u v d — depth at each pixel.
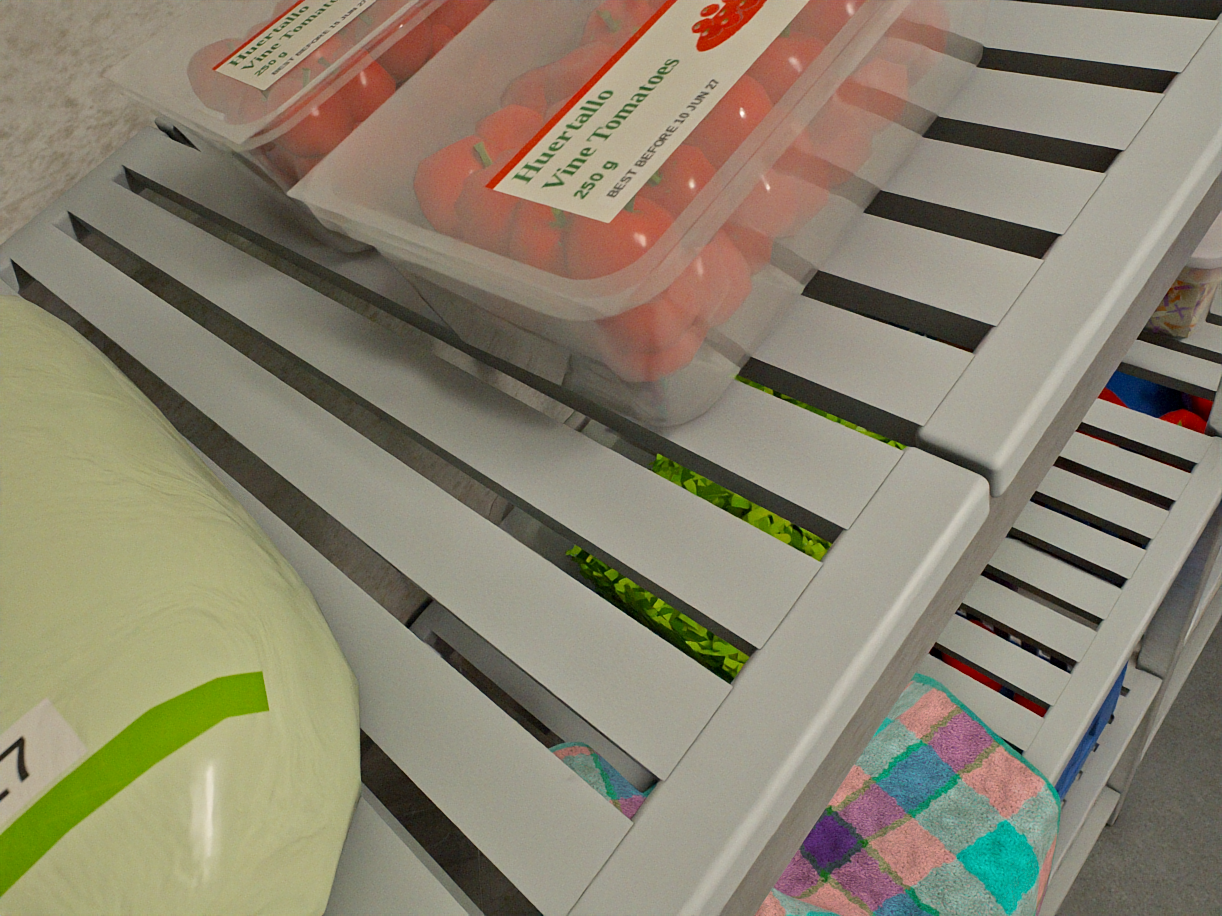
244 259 0.357
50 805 0.159
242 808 0.165
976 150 0.261
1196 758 1.416
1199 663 1.492
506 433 0.256
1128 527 0.609
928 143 0.269
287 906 0.170
